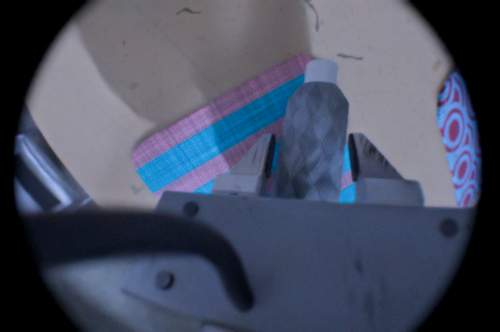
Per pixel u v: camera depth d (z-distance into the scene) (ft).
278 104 0.416
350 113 0.457
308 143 0.329
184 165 0.414
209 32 0.357
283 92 0.411
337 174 0.339
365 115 0.466
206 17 0.349
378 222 0.191
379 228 0.188
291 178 0.344
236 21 0.360
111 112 0.363
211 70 0.378
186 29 0.348
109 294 3.252
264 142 0.364
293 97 0.352
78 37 0.312
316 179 0.330
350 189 0.513
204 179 0.431
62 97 0.335
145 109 0.374
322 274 0.176
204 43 0.361
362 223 0.195
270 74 0.397
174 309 0.185
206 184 0.435
